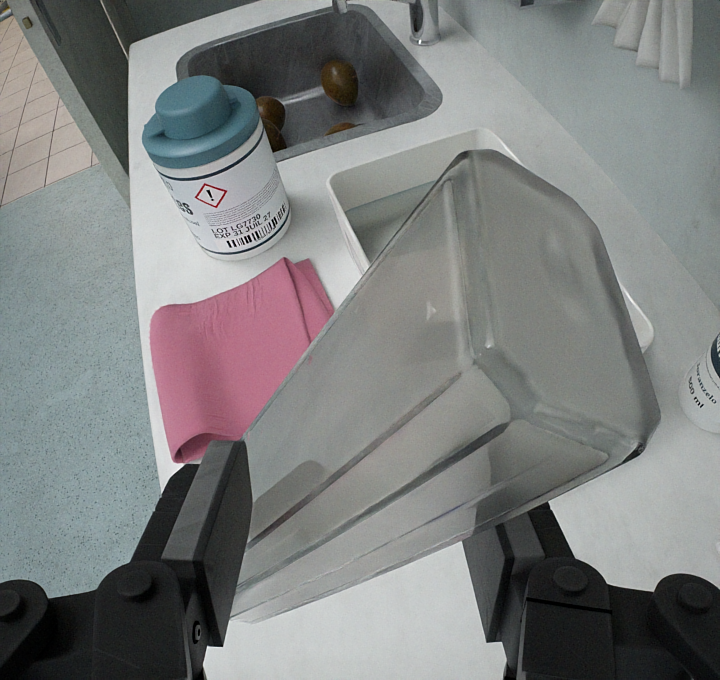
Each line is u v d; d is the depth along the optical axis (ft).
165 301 1.885
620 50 1.642
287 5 3.082
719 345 1.272
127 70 5.474
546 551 0.282
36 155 7.434
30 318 5.664
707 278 1.687
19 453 4.775
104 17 4.988
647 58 1.143
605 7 1.154
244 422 1.563
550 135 2.192
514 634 0.254
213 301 1.804
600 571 1.313
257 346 1.704
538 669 0.195
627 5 1.143
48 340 5.469
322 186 2.122
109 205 6.529
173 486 0.318
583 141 2.110
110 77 4.288
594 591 0.234
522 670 0.193
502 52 2.445
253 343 1.712
